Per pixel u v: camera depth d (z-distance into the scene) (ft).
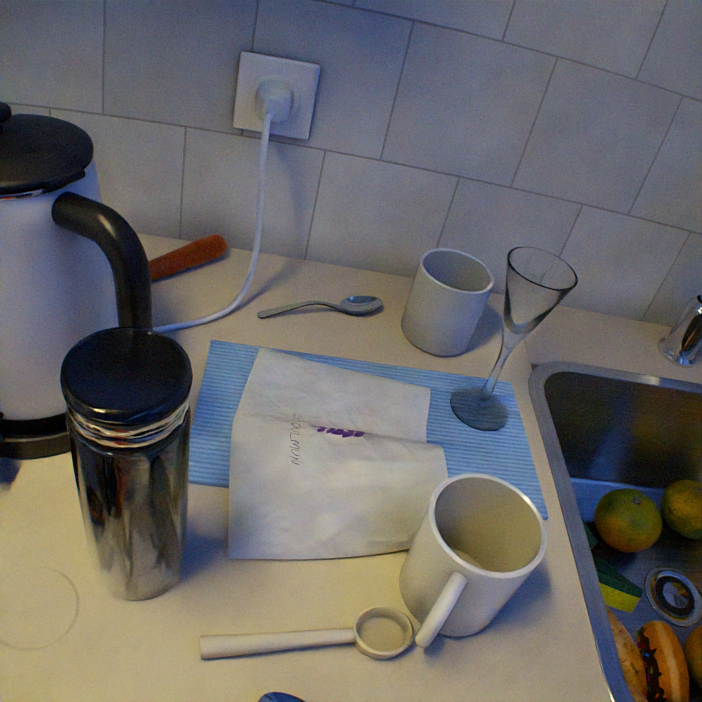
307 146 2.209
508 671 1.422
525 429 2.048
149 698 1.221
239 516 1.554
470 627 1.414
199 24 1.926
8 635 1.242
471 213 2.381
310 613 1.441
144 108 2.105
